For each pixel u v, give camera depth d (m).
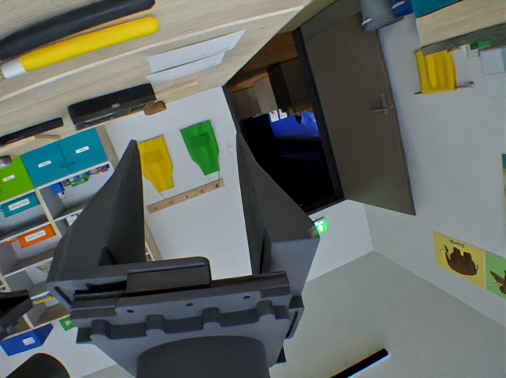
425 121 2.382
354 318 2.974
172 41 0.370
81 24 0.201
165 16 0.279
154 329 0.099
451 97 2.054
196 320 0.108
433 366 2.169
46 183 2.475
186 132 3.074
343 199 3.745
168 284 0.103
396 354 2.404
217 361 0.105
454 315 2.555
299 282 0.143
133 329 0.104
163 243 3.264
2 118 0.407
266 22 0.421
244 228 3.481
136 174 0.156
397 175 2.740
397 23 2.244
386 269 3.547
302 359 2.693
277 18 0.417
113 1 0.201
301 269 0.134
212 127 3.179
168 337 0.106
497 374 1.875
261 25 0.429
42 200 2.507
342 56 2.770
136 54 0.368
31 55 0.235
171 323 0.107
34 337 2.709
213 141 3.143
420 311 2.755
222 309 0.108
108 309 0.101
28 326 2.713
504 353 2.005
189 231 3.316
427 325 2.569
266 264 0.131
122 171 0.141
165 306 0.099
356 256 3.970
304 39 3.167
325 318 3.110
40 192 2.501
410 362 2.282
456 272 2.623
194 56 0.480
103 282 0.108
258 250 0.141
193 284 0.103
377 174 2.983
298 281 0.142
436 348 2.312
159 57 0.418
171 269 0.107
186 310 0.104
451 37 1.384
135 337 0.102
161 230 3.233
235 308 0.109
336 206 3.750
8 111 0.386
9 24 0.179
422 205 2.790
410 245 3.195
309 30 3.033
